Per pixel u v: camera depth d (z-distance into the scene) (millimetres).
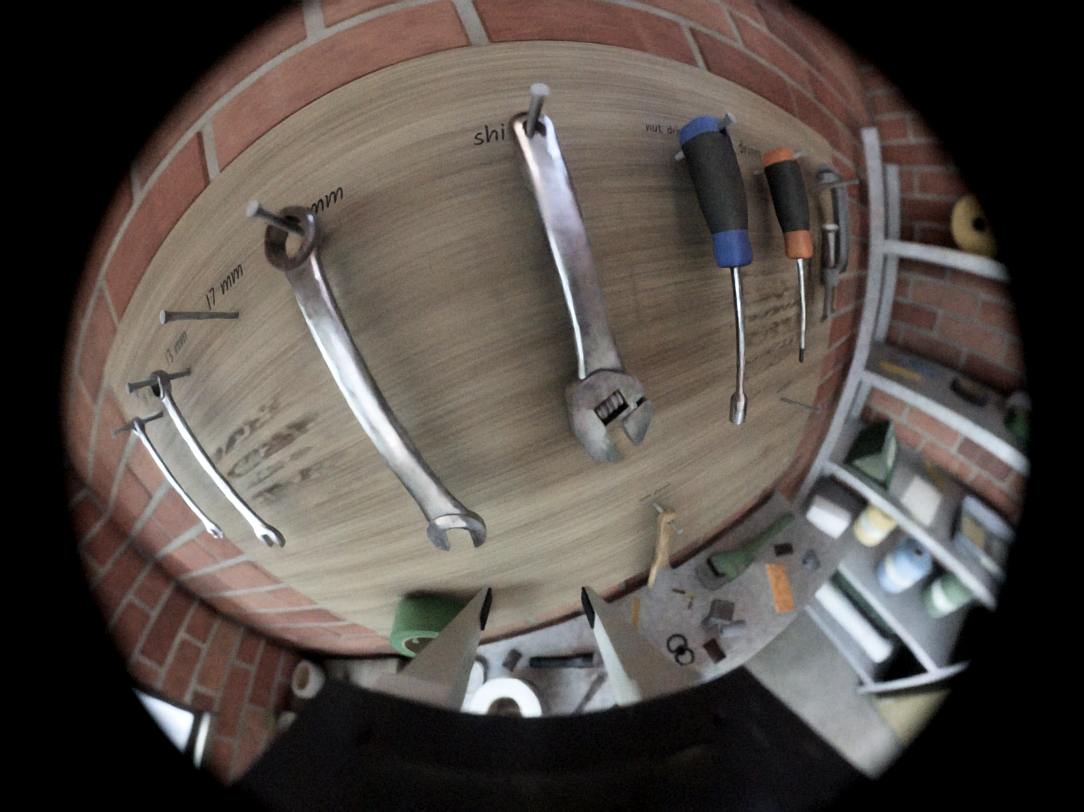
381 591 234
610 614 107
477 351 142
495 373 152
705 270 151
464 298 126
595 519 255
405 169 81
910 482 263
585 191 110
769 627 286
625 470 228
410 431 154
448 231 105
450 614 235
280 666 301
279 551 167
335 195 74
